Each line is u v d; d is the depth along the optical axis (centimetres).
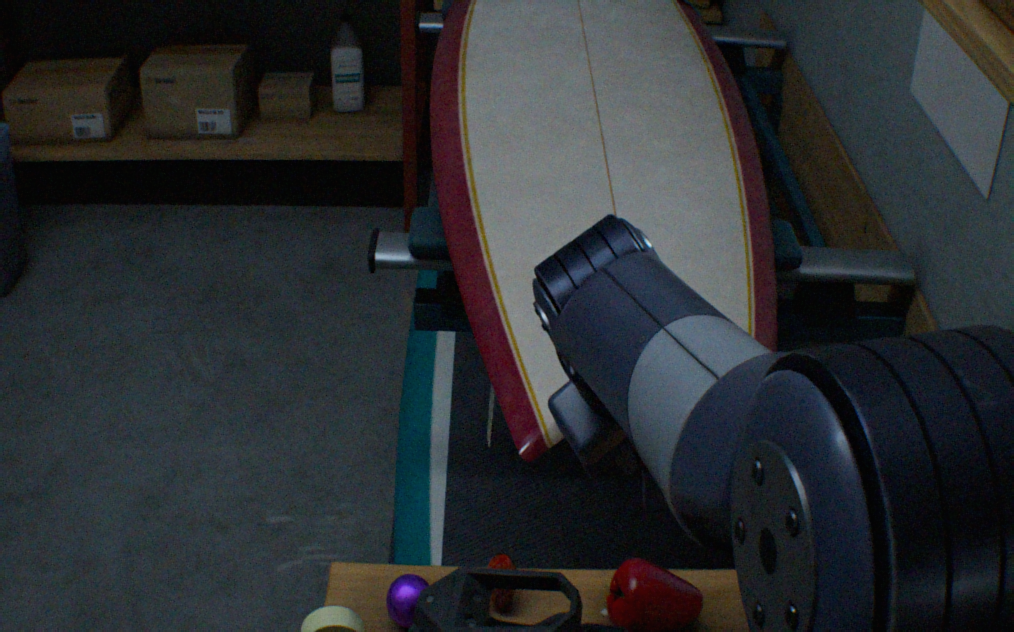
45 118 288.4
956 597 23.7
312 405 244.8
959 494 23.9
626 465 78.5
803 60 197.4
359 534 213.5
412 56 271.0
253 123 302.4
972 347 27.1
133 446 231.0
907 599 23.4
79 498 217.1
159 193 321.8
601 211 128.6
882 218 154.9
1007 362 26.4
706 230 126.6
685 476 36.7
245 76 296.6
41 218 309.4
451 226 130.3
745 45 203.9
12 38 311.7
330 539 212.1
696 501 35.7
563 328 56.4
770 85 209.5
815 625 25.5
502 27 178.6
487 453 172.7
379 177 331.1
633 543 157.5
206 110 289.3
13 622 188.9
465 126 149.3
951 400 25.2
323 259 293.5
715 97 160.3
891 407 25.0
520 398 102.7
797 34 201.2
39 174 332.0
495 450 173.4
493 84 159.5
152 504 217.1
